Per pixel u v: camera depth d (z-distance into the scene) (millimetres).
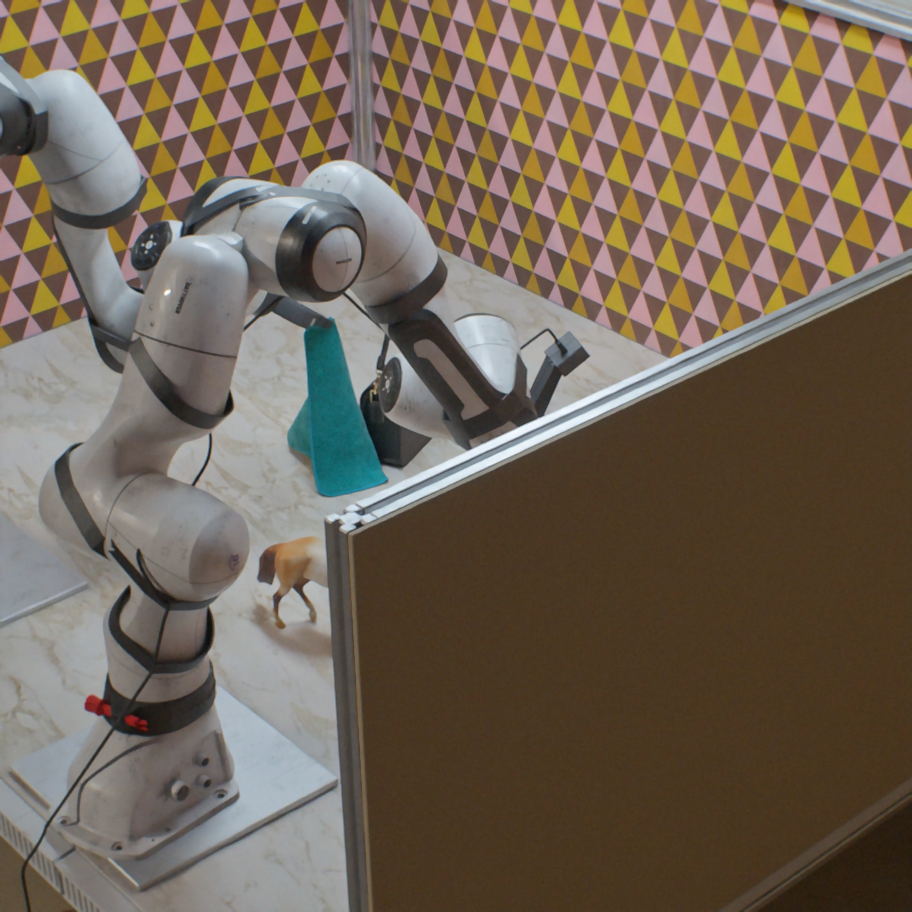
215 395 2096
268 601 2619
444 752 1706
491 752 1749
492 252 3410
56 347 3232
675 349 3143
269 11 3329
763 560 1917
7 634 2565
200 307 2064
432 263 2278
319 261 2081
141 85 3218
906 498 2050
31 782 2300
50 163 2381
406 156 3499
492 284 3396
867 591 2068
